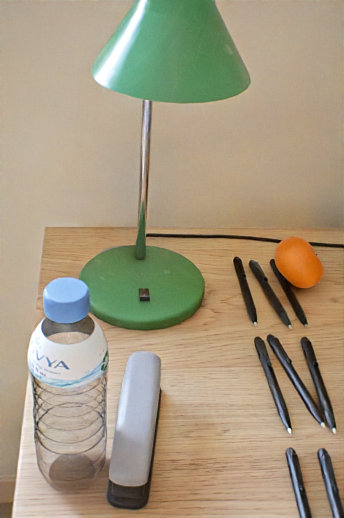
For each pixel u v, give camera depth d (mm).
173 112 922
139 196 786
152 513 564
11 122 907
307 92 926
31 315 1108
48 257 865
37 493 572
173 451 620
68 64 868
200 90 454
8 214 991
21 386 1203
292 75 909
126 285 789
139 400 593
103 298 773
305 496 578
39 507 561
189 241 920
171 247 905
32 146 930
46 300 466
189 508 570
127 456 555
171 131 939
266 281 834
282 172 997
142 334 753
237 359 729
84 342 482
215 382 698
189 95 453
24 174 955
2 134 915
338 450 634
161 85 451
